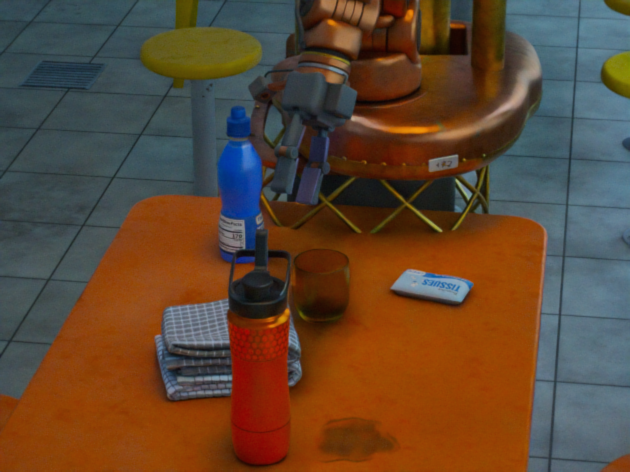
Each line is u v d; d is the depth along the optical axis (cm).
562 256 426.9
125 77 538.0
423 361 232.7
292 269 256.9
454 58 276.2
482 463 210.7
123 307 246.7
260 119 281.9
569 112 510.6
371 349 235.7
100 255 428.7
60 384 227.8
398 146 253.6
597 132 497.0
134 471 209.5
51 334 393.2
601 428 356.8
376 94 257.7
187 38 437.3
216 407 222.5
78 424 219.0
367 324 241.9
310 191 210.5
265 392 205.7
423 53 280.4
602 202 454.7
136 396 225.0
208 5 599.6
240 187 252.9
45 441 215.5
